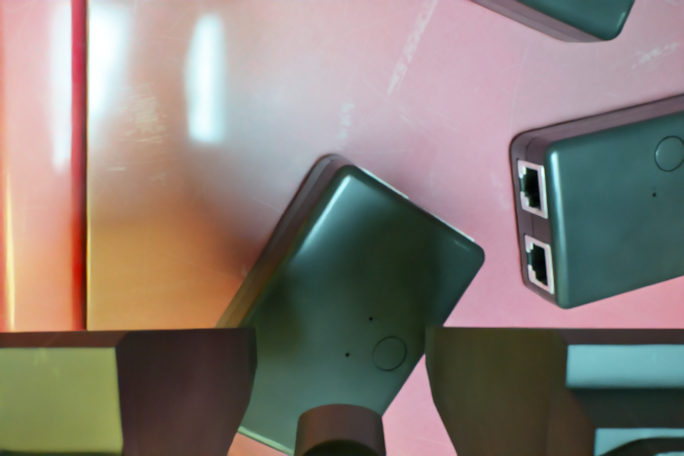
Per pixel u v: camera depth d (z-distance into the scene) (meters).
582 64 0.210
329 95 0.192
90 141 0.179
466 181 0.210
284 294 0.179
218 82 0.183
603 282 0.204
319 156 0.196
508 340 0.108
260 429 0.187
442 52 0.197
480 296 0.221
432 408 0.227
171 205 0.189
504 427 0.112
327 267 0.180
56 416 0.090
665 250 0.207
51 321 0.188
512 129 0.209
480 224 0.215
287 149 0.193
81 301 0.189
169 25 0.177
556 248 0.198
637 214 0.201
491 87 0.204
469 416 0.129
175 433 0.111
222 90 0.184
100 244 0.186
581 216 0.196
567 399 0.087
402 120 0.199
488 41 0.200
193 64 0.181
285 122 0.191
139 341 0.097
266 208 0.196
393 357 0.192
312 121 0.193
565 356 0.088
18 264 0.182
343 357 0.188
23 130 0.174
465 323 0.222
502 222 0.216
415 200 0.207
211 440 0.129
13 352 0.088
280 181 0.195
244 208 0.194
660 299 0.240
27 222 0.180
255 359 0.166
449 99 0.201
